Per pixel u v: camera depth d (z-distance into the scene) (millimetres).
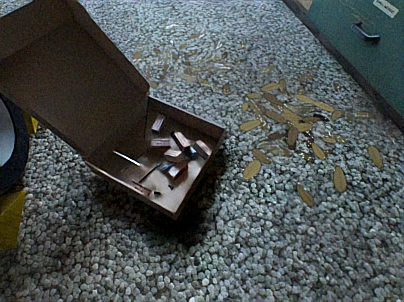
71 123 617
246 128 800
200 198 657
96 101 664
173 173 668
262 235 604
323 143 772
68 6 618
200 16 1207
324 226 620
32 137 762
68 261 562
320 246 592
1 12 1190
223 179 691
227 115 832
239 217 629
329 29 941
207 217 627
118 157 723
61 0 598
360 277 555
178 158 667
